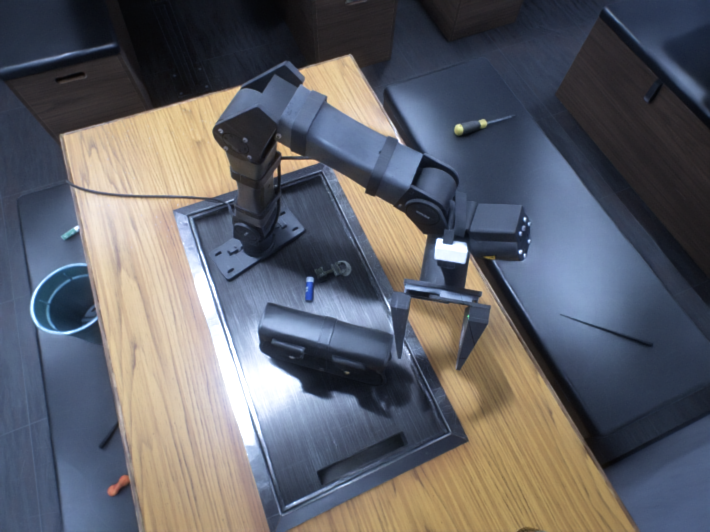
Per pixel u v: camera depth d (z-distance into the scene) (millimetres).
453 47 2192
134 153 1008
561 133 1976
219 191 971
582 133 1979
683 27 1640
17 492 1336
